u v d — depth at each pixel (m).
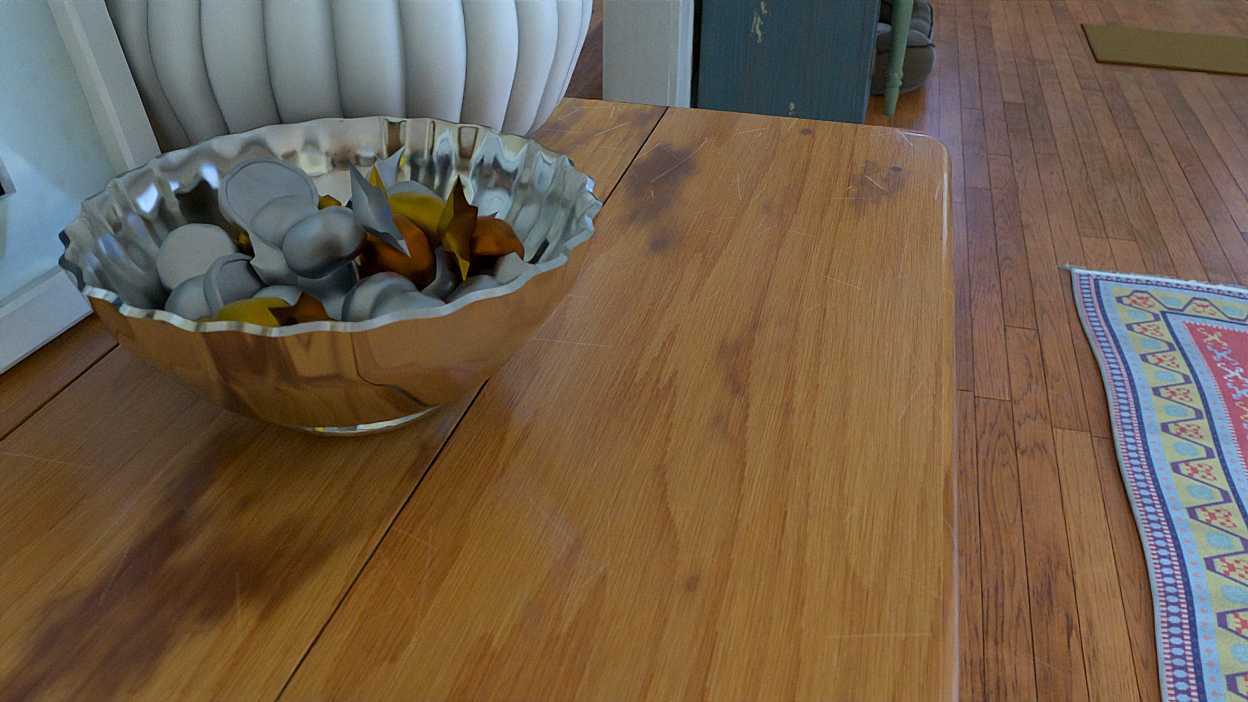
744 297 0.406
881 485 0.311
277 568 0.279
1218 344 1.892
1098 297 2.033
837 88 2.322
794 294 0.408
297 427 0.325
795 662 0.254
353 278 0.326
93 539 0.287
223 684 0.246
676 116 0.575
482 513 0.298
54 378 0.353
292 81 0.385
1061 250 2.229
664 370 0.362
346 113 0.402
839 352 0.373
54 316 0.365
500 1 0.403
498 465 0.317
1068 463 1.609
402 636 0.259
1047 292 2.070
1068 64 3.370
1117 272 2.142
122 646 0.255
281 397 0.279
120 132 0.394
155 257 0.341
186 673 0.248
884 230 0.458
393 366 0.274
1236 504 1.513
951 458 0.326
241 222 0.344
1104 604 1.358
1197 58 3.430
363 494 0.305
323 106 0.394
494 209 0.375
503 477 0.312
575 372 0.360
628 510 0.300
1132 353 1.860
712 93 2.392
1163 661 1.261
